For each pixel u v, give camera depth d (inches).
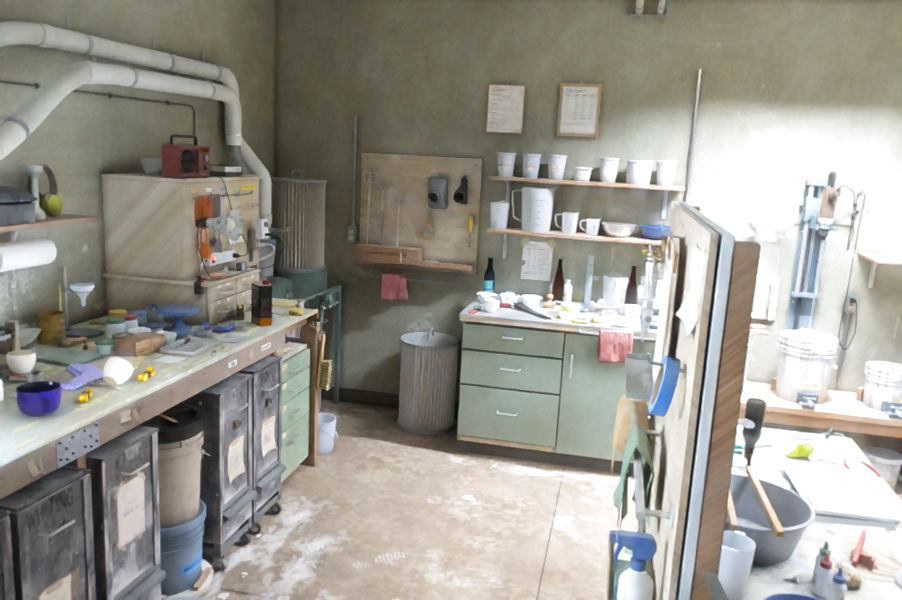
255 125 190.15
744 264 44.36
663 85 177.69
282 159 202.00
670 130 179.09
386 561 129.93
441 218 194.44
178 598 76.75
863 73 168.05
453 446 182.33
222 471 121.38
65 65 124.97
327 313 206.93
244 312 143.02
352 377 208.62
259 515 136.97
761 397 172.48
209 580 116.83
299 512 145.66
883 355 177.35
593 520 148.56
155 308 132.26
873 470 99.70
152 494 103.57
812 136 172.55
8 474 78.23
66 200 128.04
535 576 127.66
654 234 176.06
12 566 79.12
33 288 122.60
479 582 125.01
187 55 158.62
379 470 166.55
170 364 112.12
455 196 187.81
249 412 129.06
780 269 179.07
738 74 173.71
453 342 189.31
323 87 196.03
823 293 177.89
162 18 149.17
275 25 195.68
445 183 190.69
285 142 200.97
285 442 153.17
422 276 199.04
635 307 175.63
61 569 85.92
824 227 165.01
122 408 95.75
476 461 174.14
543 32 181.58
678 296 62.62
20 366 103.17
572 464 174.05
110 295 139.81
